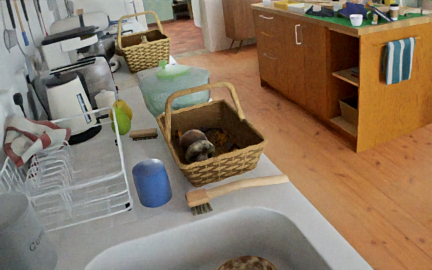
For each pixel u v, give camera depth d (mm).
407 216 1723
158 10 8199
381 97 2244
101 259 669
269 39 3233
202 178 827
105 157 1039
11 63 1171
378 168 2160
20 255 554
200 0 5182
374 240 1622
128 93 1533
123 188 834
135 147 1068
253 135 904
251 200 772
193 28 7348
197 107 1088
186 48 5768
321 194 2025
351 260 573
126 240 697
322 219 683
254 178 786
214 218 743
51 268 617
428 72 2330
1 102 970
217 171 830
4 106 978
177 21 8526
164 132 942
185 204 788
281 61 3120
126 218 764
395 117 2368
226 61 4770
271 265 691
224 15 5119
